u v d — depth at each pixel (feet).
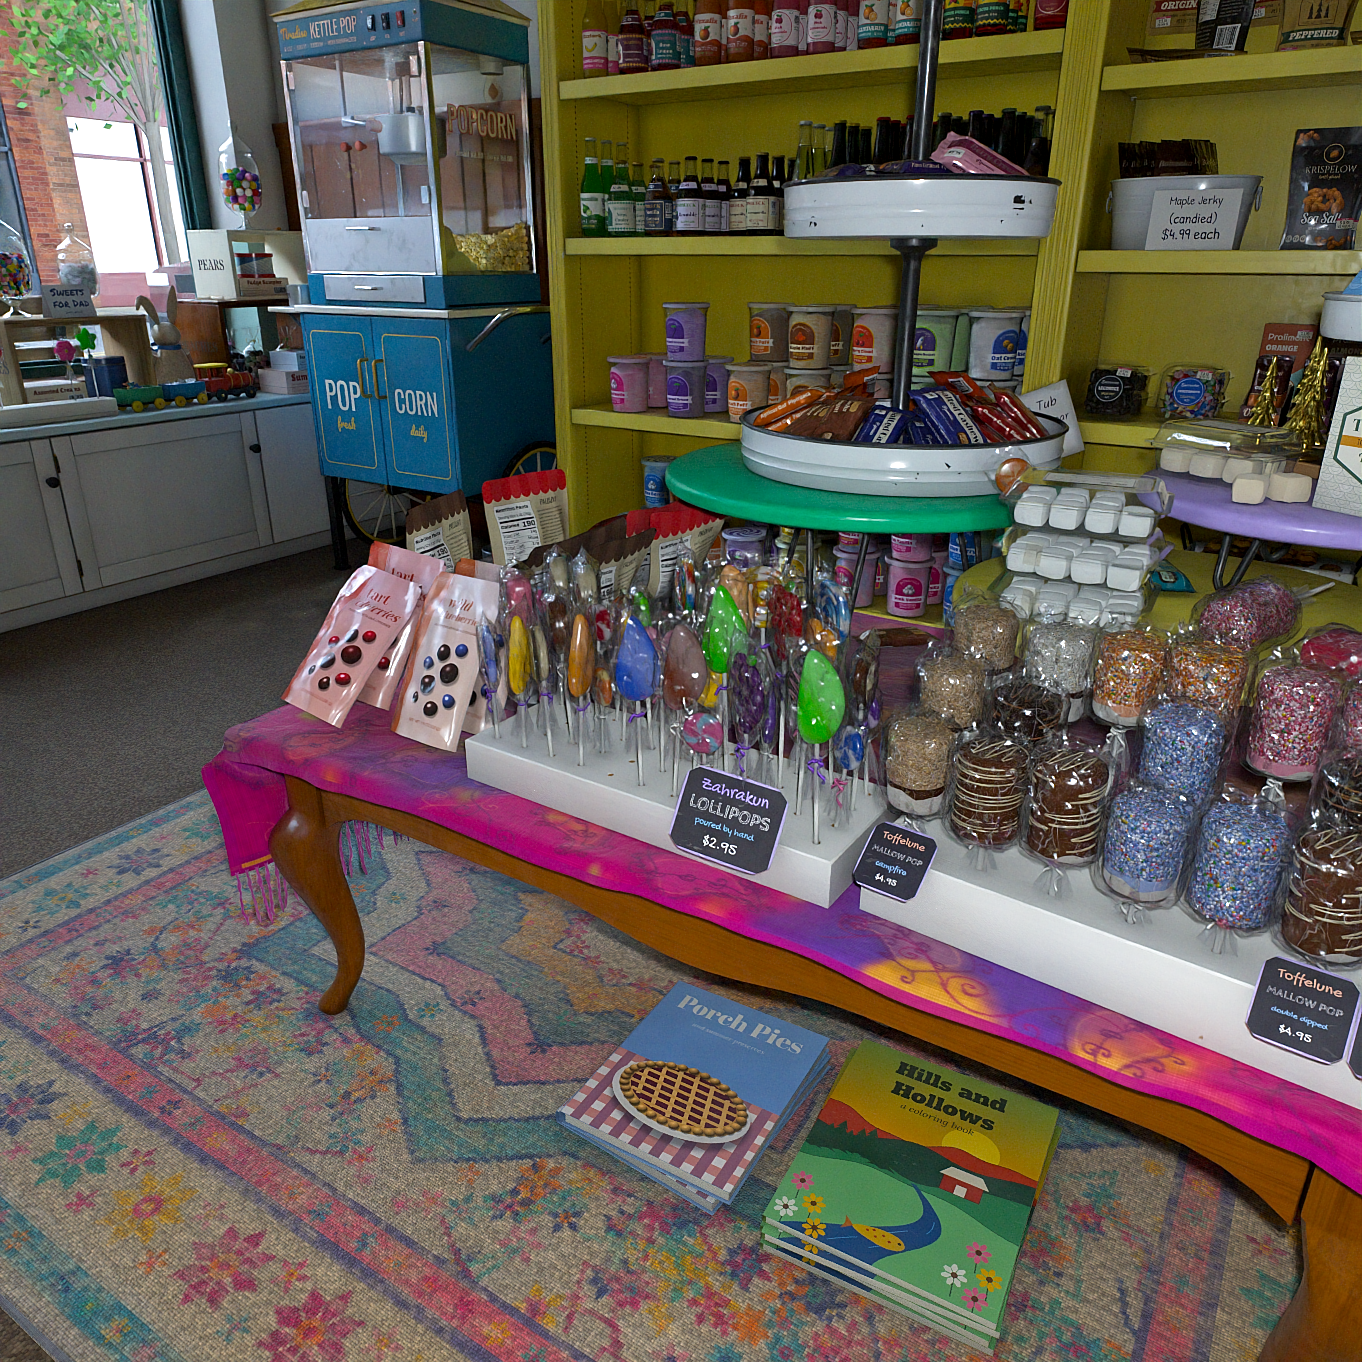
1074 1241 3.434
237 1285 3.281
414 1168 3.704
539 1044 4.289
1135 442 6.891
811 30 7.213
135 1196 3.591
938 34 3.615
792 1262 3.355
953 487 3.615
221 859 5.600
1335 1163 2.120
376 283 9.349
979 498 3.629
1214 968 2.299
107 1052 4.241
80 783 6.446
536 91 9.931
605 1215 3.524
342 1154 3.761
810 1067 3.998
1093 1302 3.233
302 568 10.903
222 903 5.219
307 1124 3.891
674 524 4.291
